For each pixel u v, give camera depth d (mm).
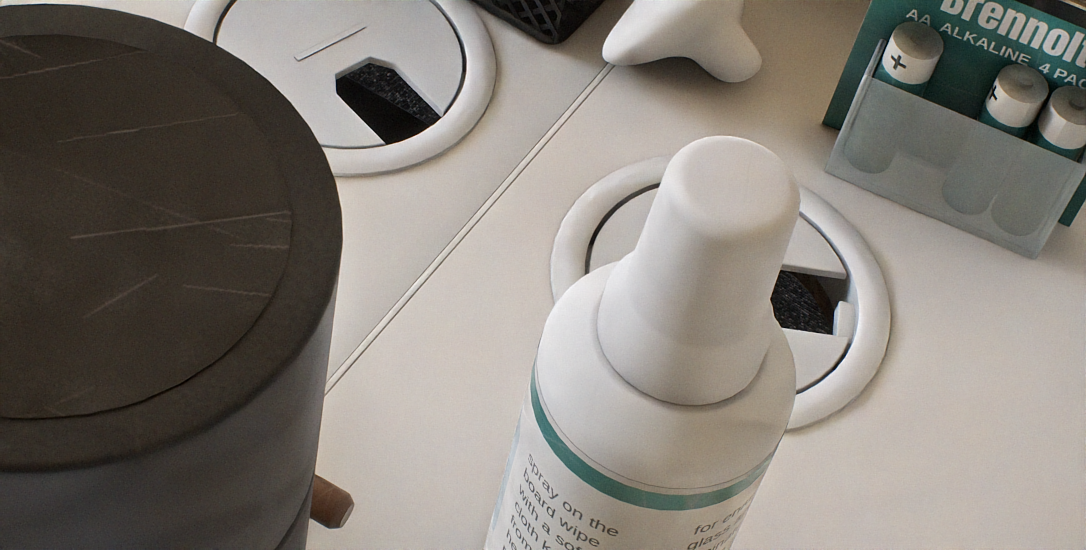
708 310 333
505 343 506
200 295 213
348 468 476
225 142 226
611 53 560
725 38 557
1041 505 501
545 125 577
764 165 328
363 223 544
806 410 505
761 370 358
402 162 558
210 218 219
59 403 202
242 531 228
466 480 479
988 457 507
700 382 344
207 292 213
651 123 562
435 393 493
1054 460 510
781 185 326
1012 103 518
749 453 355
